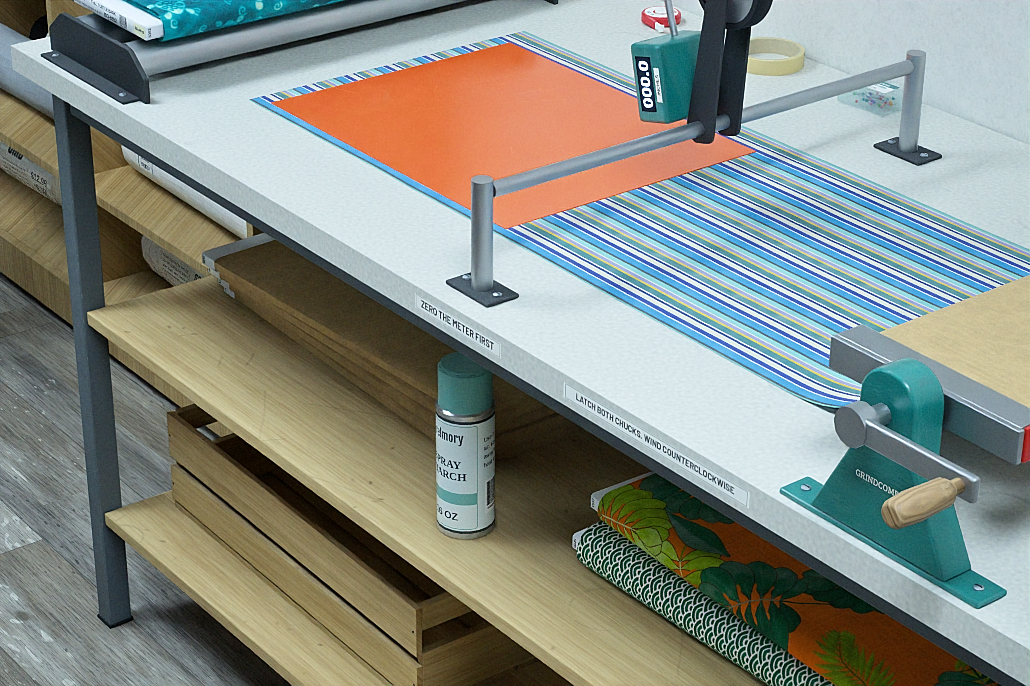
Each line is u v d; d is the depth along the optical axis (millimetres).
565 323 2179
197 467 3067
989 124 2640
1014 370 1810
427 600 2692
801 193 2460
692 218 2399
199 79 2766
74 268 2990
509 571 2452
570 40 2901
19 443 3709
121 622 3241
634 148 2289
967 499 1662
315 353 2890
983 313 1901
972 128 2637
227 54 2786
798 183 2485
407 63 2817
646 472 2643
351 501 2581
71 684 3114
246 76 2777
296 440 2705
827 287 2250
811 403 2038
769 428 1997
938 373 1790
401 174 2501
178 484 3133
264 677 3132
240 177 2494
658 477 2451
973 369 1811
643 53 2344
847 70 2803
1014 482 1916
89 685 3112
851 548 1829
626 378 2079
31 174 4296
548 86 2745
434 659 2723
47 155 3998
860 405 1738
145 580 3347
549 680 2804
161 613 3270
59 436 3730
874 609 2226
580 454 2680
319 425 2738
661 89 2338
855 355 1830
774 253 2321
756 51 2860
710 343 2140
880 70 2484
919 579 1781
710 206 2428
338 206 2425
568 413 2174
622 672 2287
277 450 2684
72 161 2914
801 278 2269
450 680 2754
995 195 2462
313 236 2388
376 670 2805
